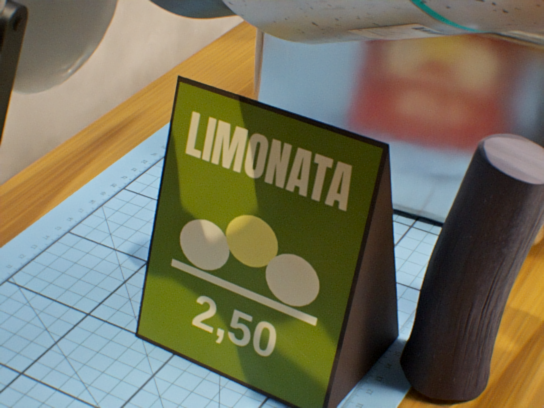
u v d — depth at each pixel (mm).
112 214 606
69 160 656
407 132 588
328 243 461
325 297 467
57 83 504
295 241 468
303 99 605
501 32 541
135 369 504
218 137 477
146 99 722
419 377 495
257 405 488
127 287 553
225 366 499
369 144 443
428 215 607
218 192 482
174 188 493
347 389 492
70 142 673
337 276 462
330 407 481
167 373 502
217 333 498
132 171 643
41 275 558
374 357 509
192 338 505
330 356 471
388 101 584
